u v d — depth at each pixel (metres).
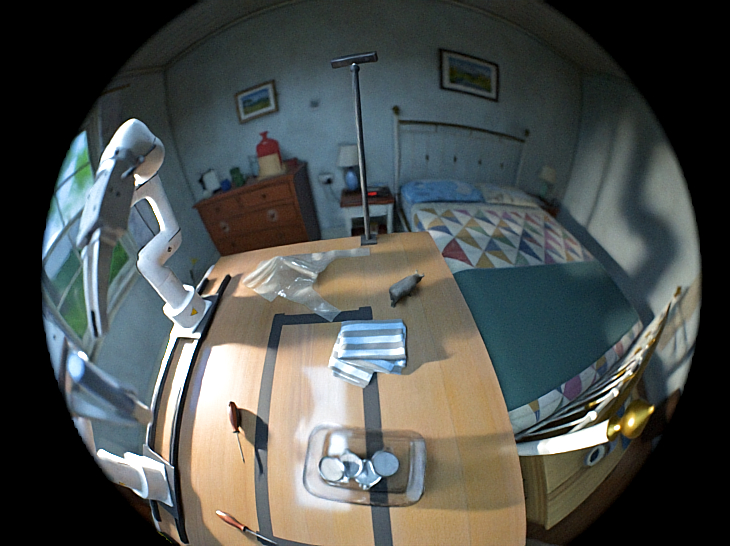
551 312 0.613
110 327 0.506
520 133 1.301
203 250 1.783
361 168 0.532
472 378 0.357
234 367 0.393
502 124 1.271
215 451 0.232
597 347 0.434
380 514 0.176
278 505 0.174
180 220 1.376
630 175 0.539
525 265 0.834
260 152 1.151
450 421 0.300
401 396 0.349
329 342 0.447
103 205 0.056
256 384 0.367
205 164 1.327
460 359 0.393
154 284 0.321
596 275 0.726
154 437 0.185
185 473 0.156
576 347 0.473
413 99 1.191
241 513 0.134
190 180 1.388
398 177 1.669
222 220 1.367
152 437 0.179
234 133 1.203
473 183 1.773
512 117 1.191
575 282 0.710
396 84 1.091
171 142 0.969
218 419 0.291
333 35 0.698
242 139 1.268
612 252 1.097
